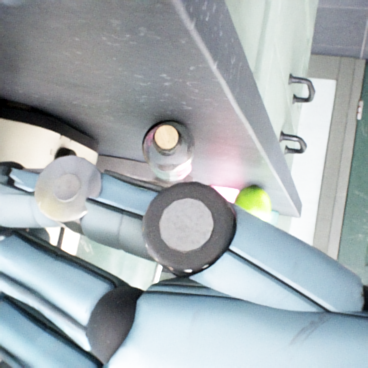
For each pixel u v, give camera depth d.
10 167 0.145
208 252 0.121
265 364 0.101
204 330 0.107
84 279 0.128
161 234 0.124
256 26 0.581
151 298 0.114
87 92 0.341
